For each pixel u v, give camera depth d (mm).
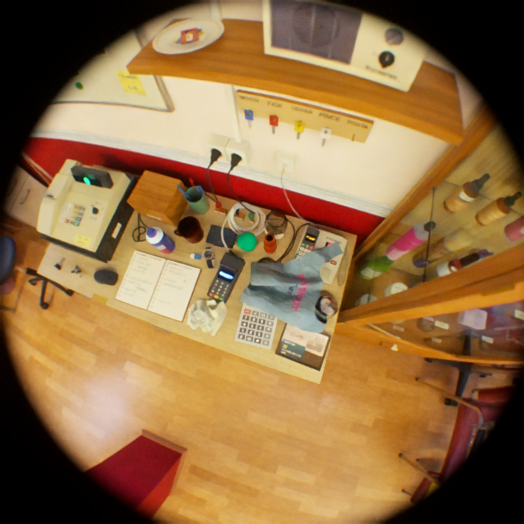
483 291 280
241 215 966
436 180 506
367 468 1361
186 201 987
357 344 1566
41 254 1783
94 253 854
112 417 1464
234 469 1380
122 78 546
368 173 647
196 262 937
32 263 1765
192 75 334
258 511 1304
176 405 1487
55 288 1705
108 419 1460
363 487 1328
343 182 718
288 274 897
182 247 954
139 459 1149
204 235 966
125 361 1562
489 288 271
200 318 852
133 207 923
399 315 537
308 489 1338
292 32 294
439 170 483
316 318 822
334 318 871
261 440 1425
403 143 515
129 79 546
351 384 1502
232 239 941
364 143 541
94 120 772
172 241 928
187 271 918
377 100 301
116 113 711
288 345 844
